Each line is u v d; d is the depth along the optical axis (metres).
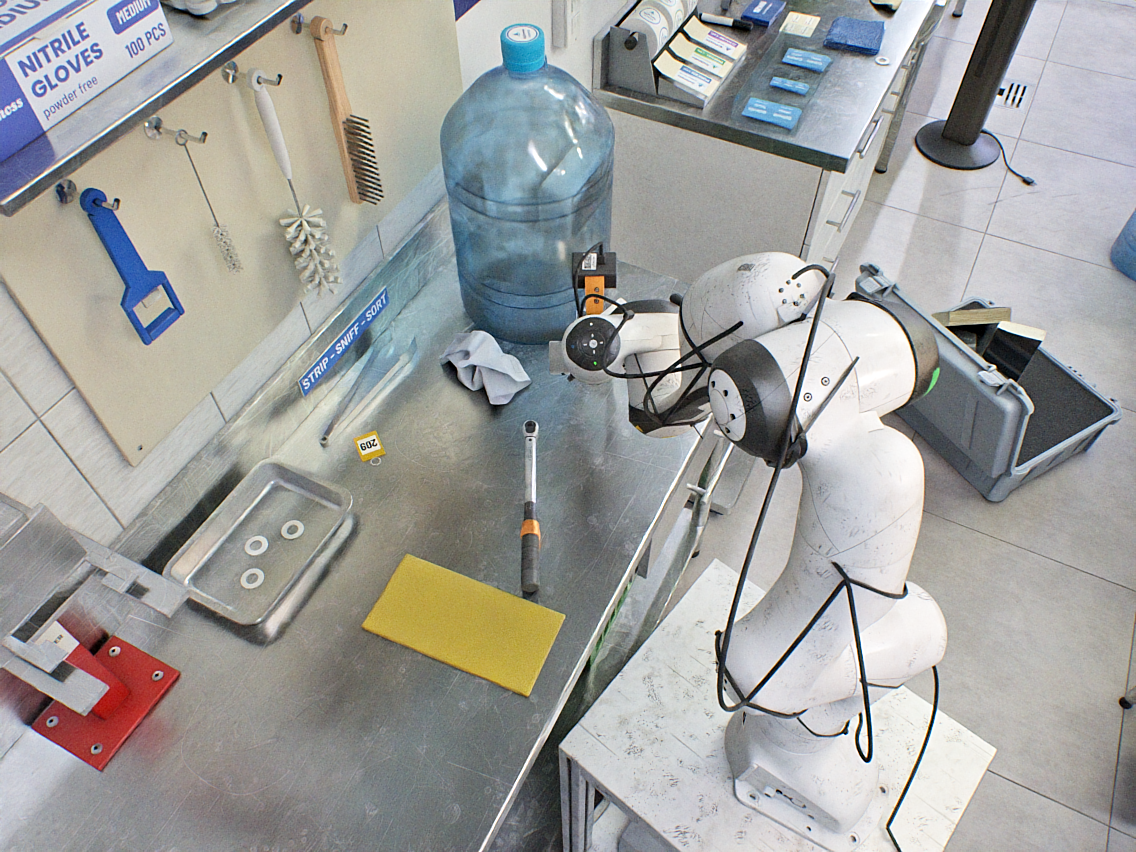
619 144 2.115
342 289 1.427
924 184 3.175
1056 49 3.716
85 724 1.128
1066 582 2.202
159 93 0.739
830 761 1.121
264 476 1.343
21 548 0.706
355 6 1.197
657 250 2.301
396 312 1.578
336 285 1.408
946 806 1.191
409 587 1.246
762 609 0.933
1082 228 3.021
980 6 3.939
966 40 3.767
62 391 1.008
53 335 0.955
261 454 1.366
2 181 0.665
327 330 1.405
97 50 0.721
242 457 1.326
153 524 1.203
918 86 3.558
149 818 1.067
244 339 1.236
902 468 0.764
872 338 0.790
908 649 0.932
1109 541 2.274
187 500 1.248
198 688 1.164
